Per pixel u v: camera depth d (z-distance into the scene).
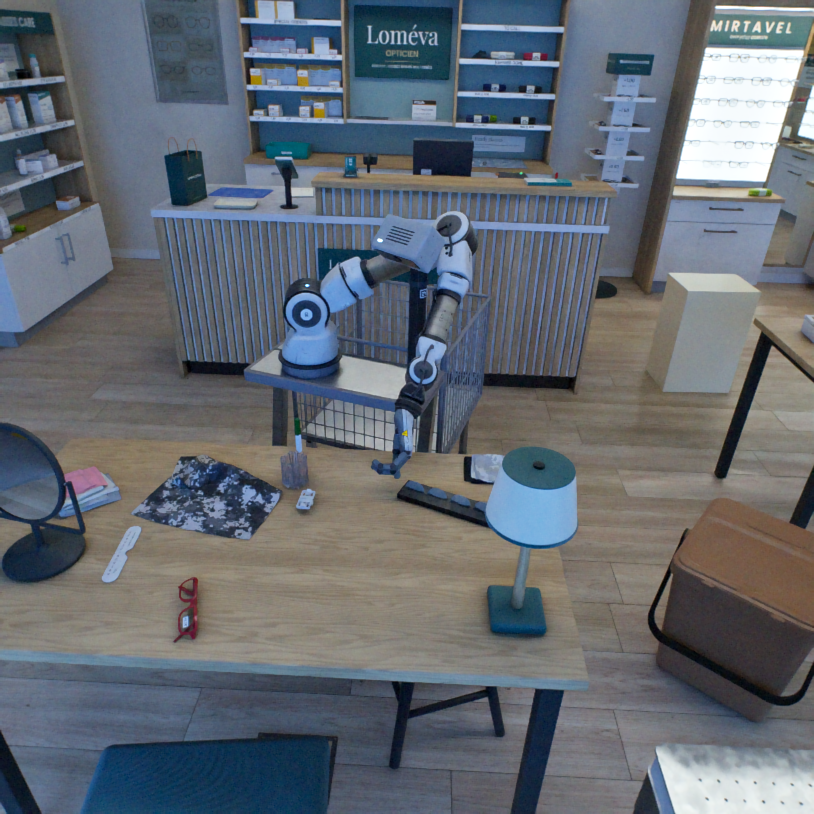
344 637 1.107
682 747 0.907
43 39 4.008
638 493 2.710
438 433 1.889
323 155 4.694
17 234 3.748
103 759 1.192
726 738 1.757
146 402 3.268
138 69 4.627
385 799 1.592
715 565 1.709
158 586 1.198
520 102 4.616
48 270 3.959
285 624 1.129
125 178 5.023
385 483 1.494
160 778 1.163
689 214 4.598
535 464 0.991
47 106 4.037
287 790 1.150
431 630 1.125
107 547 1.285
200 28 4.476
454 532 1.352
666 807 0.866
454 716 1.793
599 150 4.593
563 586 1.225
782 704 1.649
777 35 4.307
